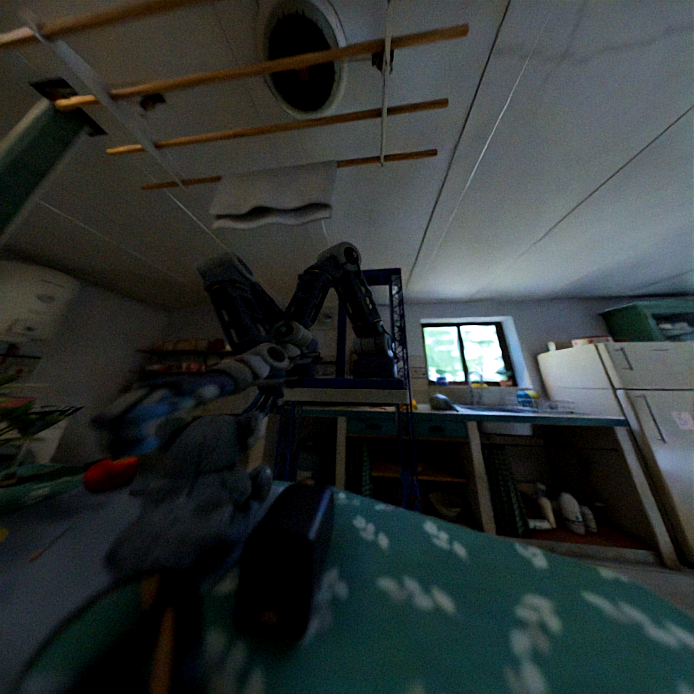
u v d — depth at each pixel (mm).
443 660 144
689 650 152
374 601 183
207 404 2190
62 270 1718
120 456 159
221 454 261
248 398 2159
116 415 159
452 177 897
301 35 509
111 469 362
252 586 168
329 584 198
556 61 577
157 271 1701
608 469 1260
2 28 536
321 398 564
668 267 1544
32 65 597
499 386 2069
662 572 993
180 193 999
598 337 1516
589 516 1203
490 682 134
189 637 113
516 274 1672
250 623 161
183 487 235
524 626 166
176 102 674
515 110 680
